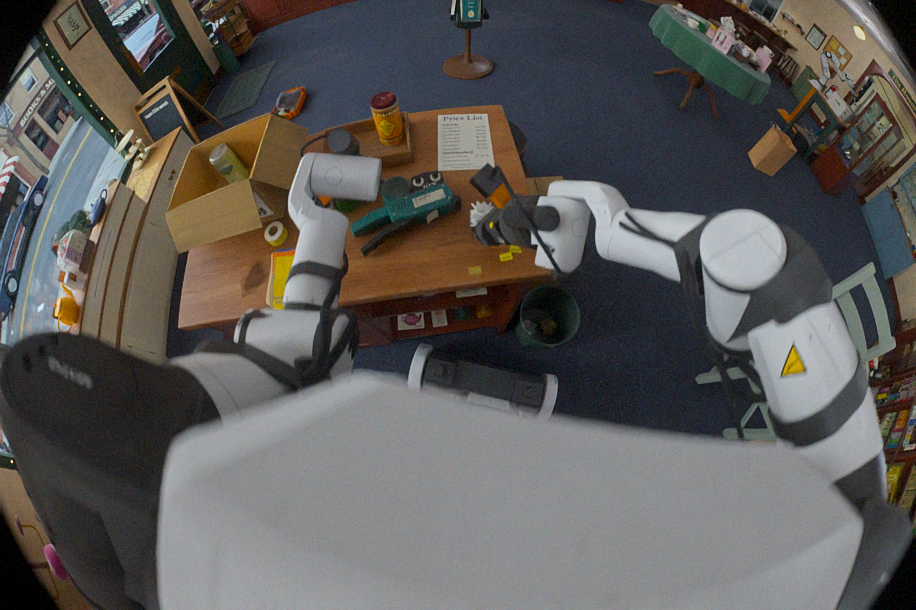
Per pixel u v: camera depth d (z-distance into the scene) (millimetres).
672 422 1289
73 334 65
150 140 1414
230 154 633
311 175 386
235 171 677
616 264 1526
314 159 396
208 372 154
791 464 60
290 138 638
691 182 1713
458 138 760
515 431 72
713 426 1267
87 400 51
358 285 645
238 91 2089
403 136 747
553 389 1166
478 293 1020
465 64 1952
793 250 144
